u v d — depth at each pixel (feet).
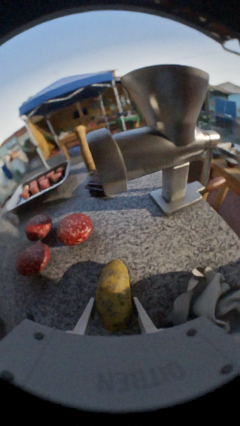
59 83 5.017
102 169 0.361
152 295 0.409
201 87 0.197
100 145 0.347
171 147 0.405
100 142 0.349
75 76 5.090
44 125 16.889
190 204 0.687
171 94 0.244
